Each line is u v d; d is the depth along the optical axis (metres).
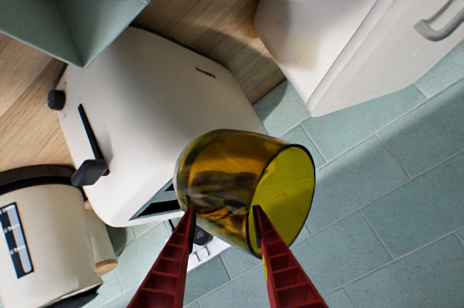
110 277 0.742
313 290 0.122
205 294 0.621
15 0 0.216
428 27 0.286
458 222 0.448
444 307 0.441
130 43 0.299
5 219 0.418
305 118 0.578
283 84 0.607
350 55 0.290
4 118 0.357
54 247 0.425
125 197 0.274
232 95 0.400
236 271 0.595
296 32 0.347
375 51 0.303
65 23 0.257
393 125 0.506
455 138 0.464
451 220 0.452
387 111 0.513
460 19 0.260
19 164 0.440
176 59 0.339
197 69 0.365
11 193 0.433
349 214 0.519
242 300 0.581
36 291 0.394
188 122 0.281
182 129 0.271
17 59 0.303
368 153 0.517
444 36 0.275
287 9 0.349
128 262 0.723
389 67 0.362
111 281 0.739
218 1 0.362
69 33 0.253
